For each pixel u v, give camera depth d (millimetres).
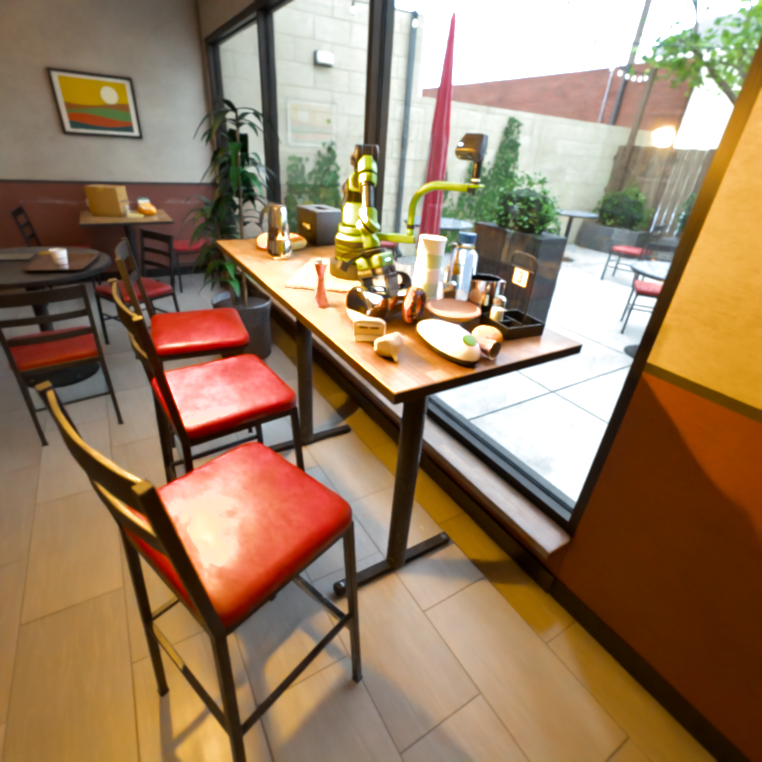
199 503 917
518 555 1716
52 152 3944
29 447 2172
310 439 2314
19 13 3471
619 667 1396
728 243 930
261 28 2942
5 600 1467
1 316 3617
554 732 1225
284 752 1147
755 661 1054
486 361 979
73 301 4035
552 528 1520
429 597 1583
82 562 1616
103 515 1821
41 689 1242
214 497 935
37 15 3526
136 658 1332
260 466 1039
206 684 1280
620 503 1287
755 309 913
